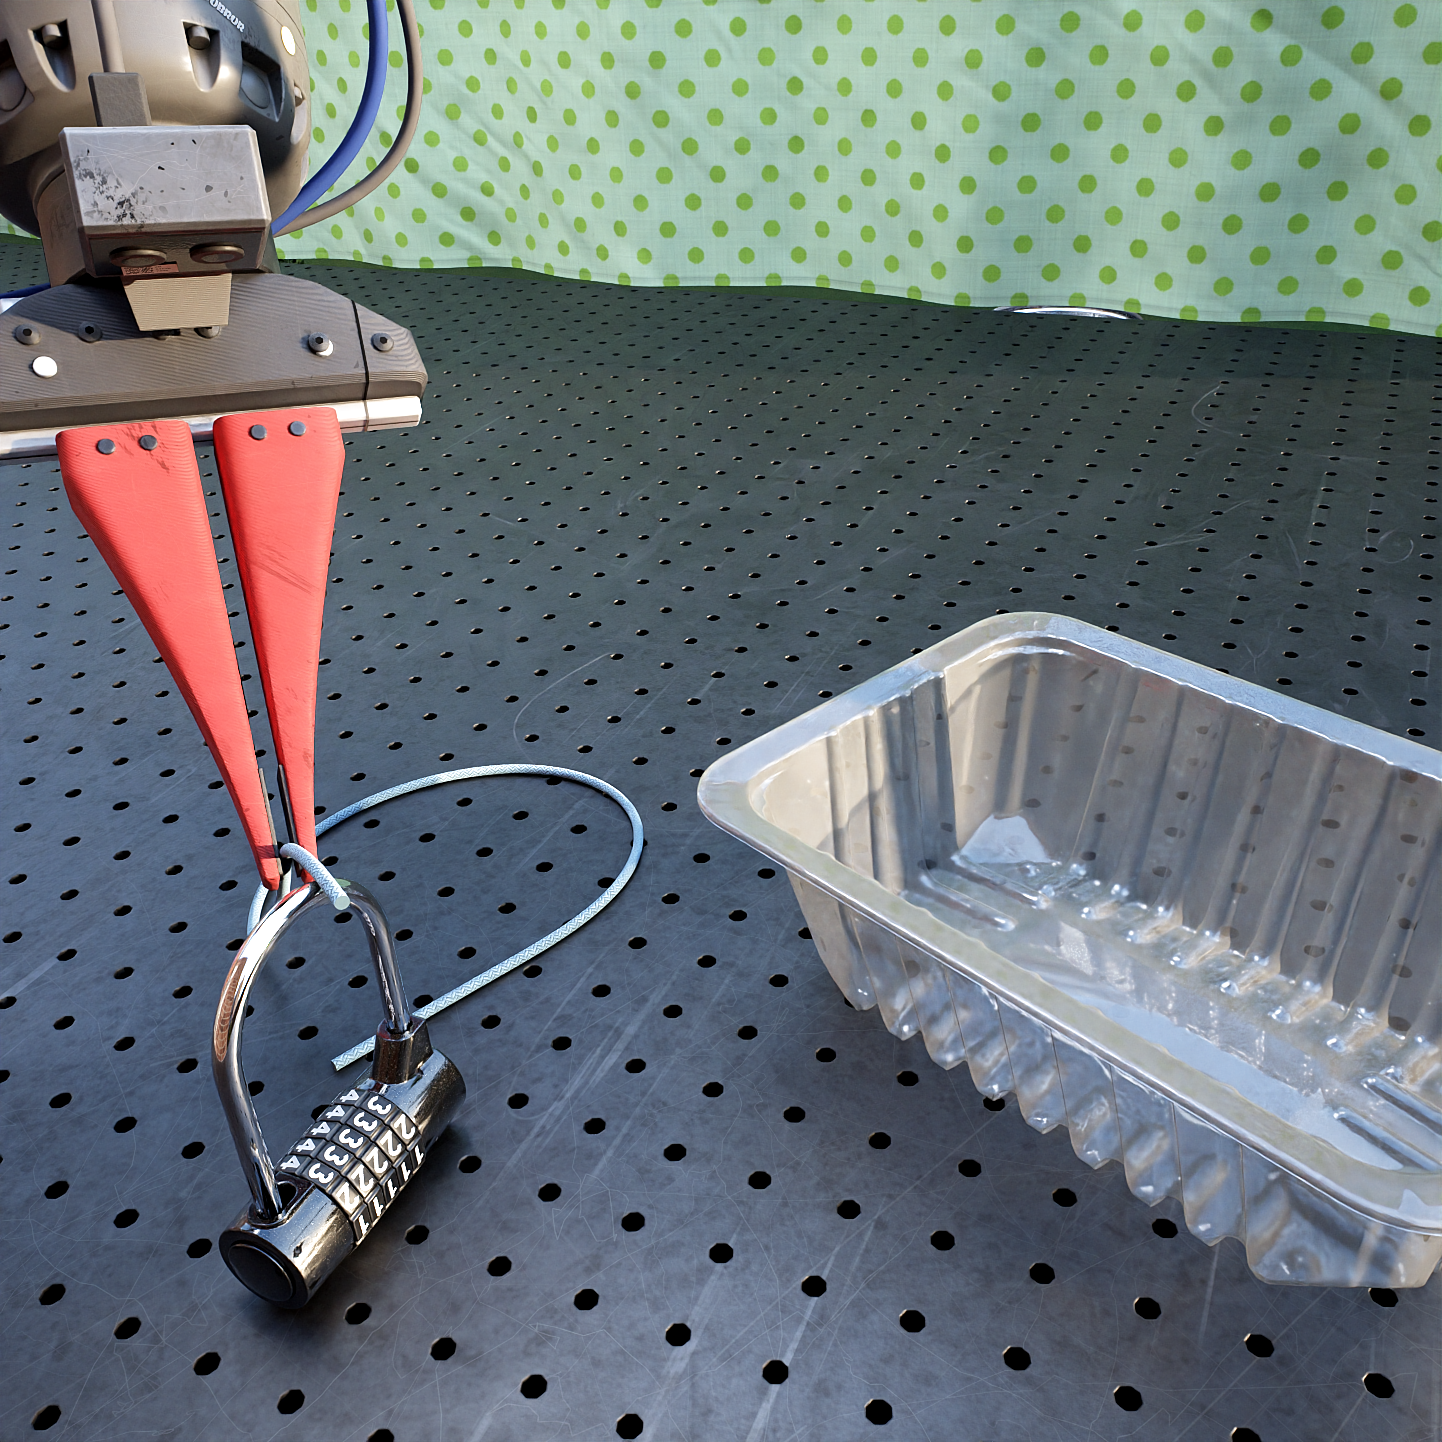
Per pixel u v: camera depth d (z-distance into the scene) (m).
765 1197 0.367
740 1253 0.353
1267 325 3.775
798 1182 0.371
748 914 0.469
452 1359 0.331
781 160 1.144
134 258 0.331
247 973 0.309
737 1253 0.353
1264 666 0.596
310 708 0.374
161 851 0.517
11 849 0.522
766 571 0.702
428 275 1.291
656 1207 0.366
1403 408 0.860
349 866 0.503
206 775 0.561
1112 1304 0.336
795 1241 0.355
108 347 0.372
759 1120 0.390
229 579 0.724
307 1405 0.323
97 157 0.311
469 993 0.440
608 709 0.591
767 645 0.634
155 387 0.373
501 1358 0.331
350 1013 0.436
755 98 1.122
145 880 0.502
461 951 0.461
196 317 0.369
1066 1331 0.330
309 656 0.376
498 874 0.494
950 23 1.020
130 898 0.493
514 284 1.246
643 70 1.128
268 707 0.379
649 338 1.076
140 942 0.471
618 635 0.649
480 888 0.488
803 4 1.079
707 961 0.453
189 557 0.370
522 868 0.497
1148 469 0.795
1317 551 0.691
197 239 0.327
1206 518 0.732
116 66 0.328
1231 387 0.910
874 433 0.868
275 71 0.394
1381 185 0.967
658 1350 0.331
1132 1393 0.318
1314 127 0.964
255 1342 0.338
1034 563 0.695
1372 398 0.878
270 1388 0.327
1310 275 1.014
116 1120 0.402
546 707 0.595
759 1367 0.326
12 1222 0.373
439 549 0.745
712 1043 0.417
